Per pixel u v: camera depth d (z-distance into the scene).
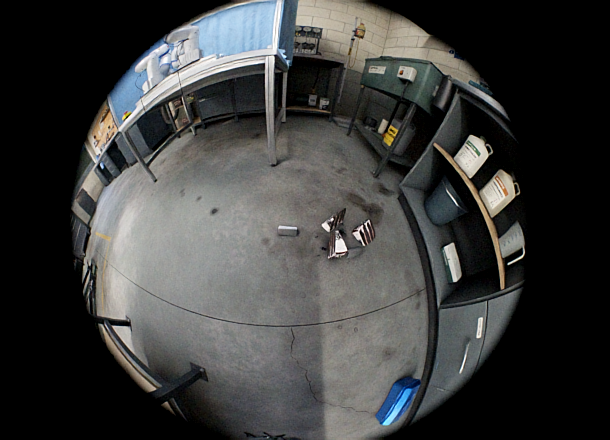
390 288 0.477
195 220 0.560
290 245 0.552
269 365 0.288
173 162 0.827
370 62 0.403
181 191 0.649
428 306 0.405
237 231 0.558
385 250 0.573
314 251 0.547
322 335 0.375
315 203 0.673
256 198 0.658
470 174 0.237
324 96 1.397
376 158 1.021
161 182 0.687
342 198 0.709
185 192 0.647
